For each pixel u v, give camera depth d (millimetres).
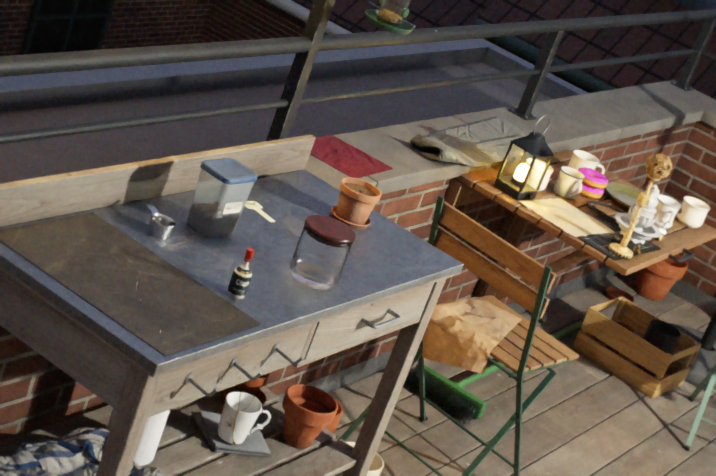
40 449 3335
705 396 5335
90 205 3245
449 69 8748
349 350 4780
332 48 4128
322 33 4047
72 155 5799
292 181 3804
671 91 6554
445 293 5187
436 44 8777
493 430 4943
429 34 4540
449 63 8837
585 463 4954
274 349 3158
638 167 6187
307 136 3862
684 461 5243
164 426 3710
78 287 2920
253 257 3319
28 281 2906
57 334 2921
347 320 3381
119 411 2849
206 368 2970
